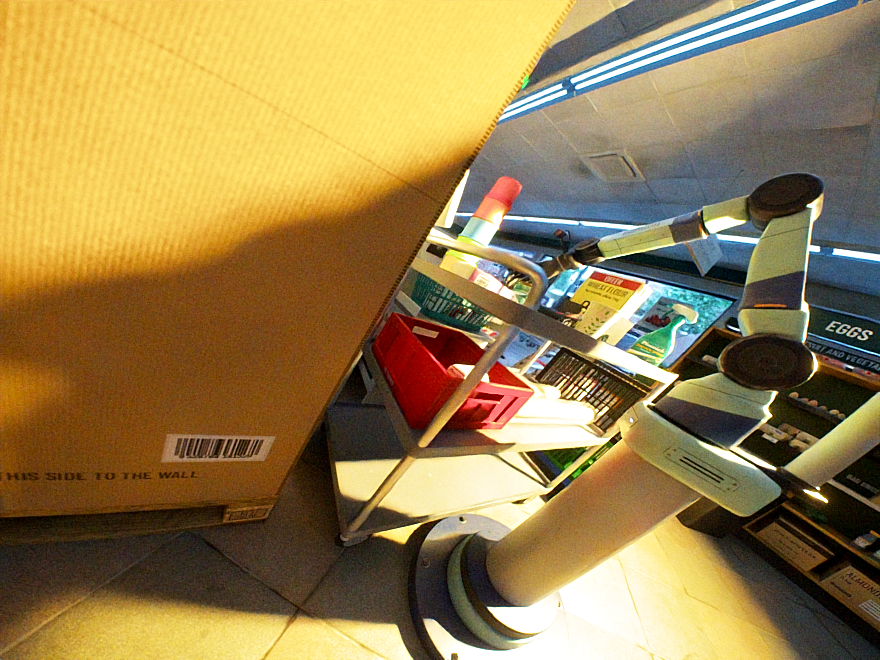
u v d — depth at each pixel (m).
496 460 1.117
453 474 0.930
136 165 0.239
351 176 0.319
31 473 0.355
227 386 0.410
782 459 1.679
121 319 0.305
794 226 0.419
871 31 1.018
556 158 3.514
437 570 0.678
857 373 1.430
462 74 0.299
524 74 0.322
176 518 0.558
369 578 0.630
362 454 0.841
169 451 0.433
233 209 0.292
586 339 0.492
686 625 0.828
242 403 0.438
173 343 0.344
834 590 1.194
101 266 0.270
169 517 0.553
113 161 0.230
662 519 0.466
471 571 0.631
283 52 0.233
